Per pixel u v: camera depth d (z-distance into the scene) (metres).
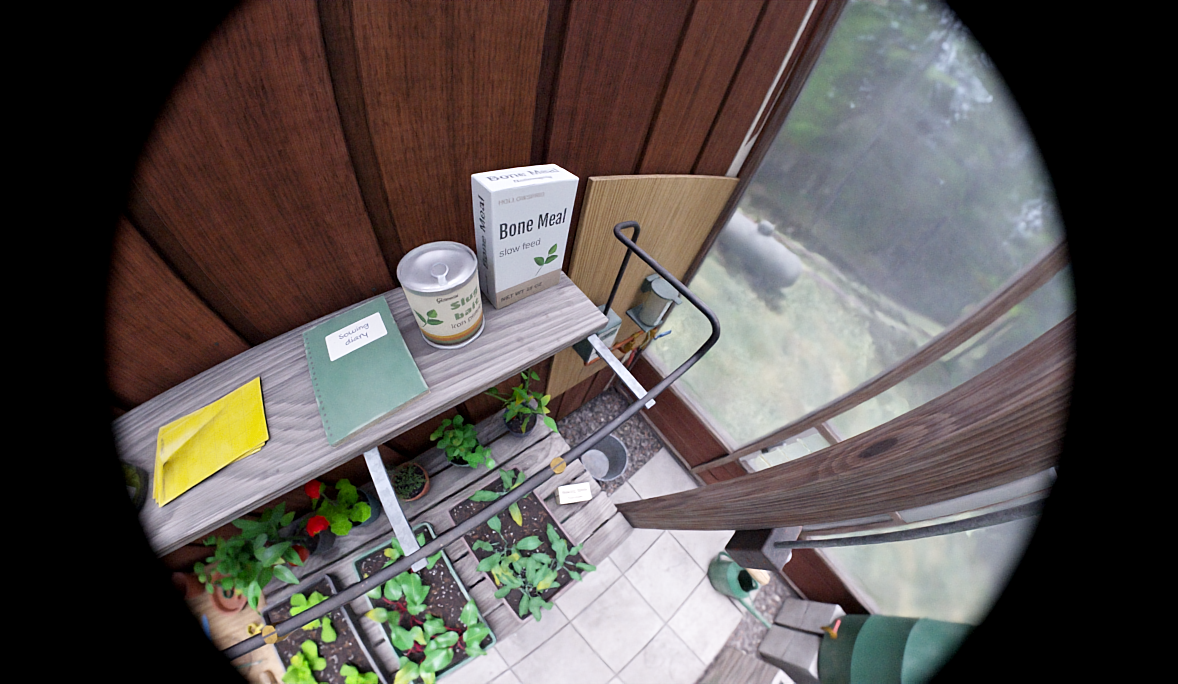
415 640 0.394
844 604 0.913
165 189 0.089
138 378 0.122
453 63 0.192
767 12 0.307
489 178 0.242
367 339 0.274
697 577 1.228
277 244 0.195
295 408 0.211
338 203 0.218
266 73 0.101
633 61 0.293
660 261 0.832
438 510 0.631
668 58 0.324
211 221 0.133
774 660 0.863
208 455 0.145
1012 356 0.095
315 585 0.390
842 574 0.903
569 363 0.984
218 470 0.145
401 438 0.634
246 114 0.109
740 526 0.347
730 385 3.249
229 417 0.174
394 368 0.263
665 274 0.394
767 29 0.342
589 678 0.833
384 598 0.430
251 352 0.225
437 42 0.169
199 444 0.145
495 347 0.322
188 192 0.105
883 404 3.841
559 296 0.398
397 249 0.316
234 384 0.197
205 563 0.319
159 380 0.144
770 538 0.286
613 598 1.108
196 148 0.094
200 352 0.177
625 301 0.891
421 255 0.257
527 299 0.381
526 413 0.795
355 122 0.183
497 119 0.266
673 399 1.502
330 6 0.101
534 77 0.249
